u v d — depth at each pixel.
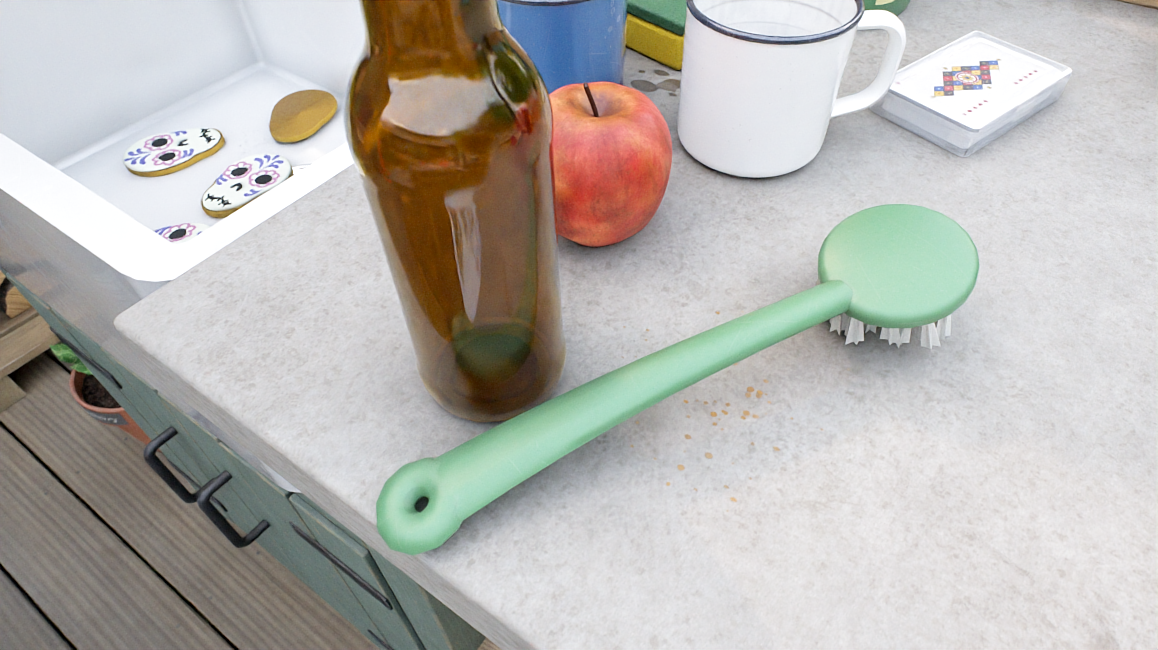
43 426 1.367
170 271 0.354
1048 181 0.377
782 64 0.327
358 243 0.351
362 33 0.740
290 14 0.795
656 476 0.264
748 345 0.262
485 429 0.278
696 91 0.360
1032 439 0.272
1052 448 0.270
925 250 0.277
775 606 0.232
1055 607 0.231
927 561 0.241
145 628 1.113
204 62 0.835
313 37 0.796
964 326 0.311
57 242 0.407
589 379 0.294
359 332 0.312
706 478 0.263
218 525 0.738
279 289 0.331
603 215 0.311
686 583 0.237
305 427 0.280
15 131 0.712
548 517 0.253
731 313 0.317
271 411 0.285
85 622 1.121
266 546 1.031
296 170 0.746
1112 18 0.497
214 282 0.334
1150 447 0.270
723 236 0.352
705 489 0.260
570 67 0.374
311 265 0.341
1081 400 0.284
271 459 0.297
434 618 0.570
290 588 1.152
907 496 0.257
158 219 0.698
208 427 0.549
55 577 1.170
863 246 0.285
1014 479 0.261
